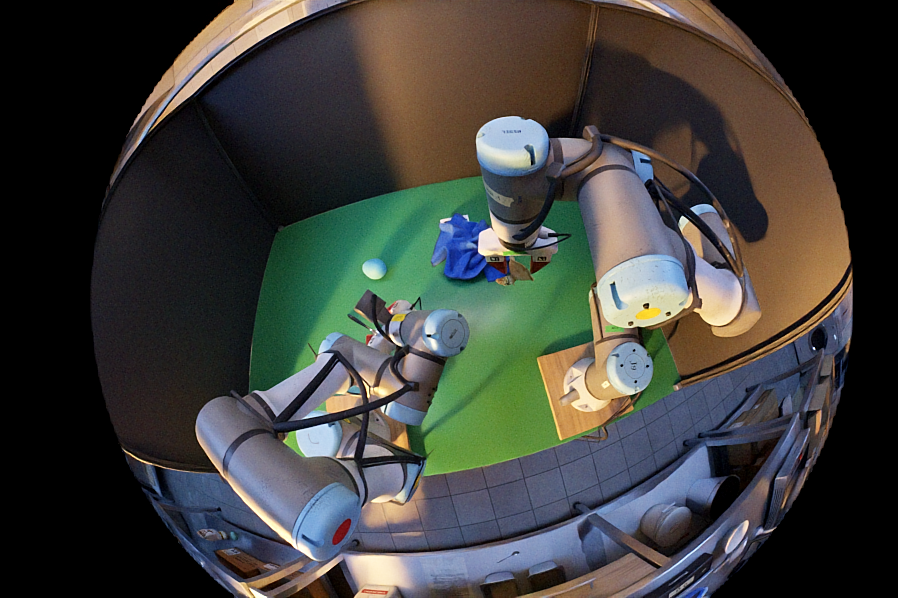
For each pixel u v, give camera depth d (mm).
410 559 719
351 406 526
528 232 252
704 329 433
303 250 775
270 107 430
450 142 752
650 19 205
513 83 585
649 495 792
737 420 853
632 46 323
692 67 213
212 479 886
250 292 647
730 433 776
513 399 542
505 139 173
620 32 320
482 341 609
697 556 193
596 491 1010
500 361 584
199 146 340
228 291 536
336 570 744
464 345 331
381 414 519
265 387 549
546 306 646
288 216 811
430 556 733
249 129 451
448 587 635
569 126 749
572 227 772
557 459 1126
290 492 108
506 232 278
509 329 621
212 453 104
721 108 211
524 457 1145
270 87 375
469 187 874
